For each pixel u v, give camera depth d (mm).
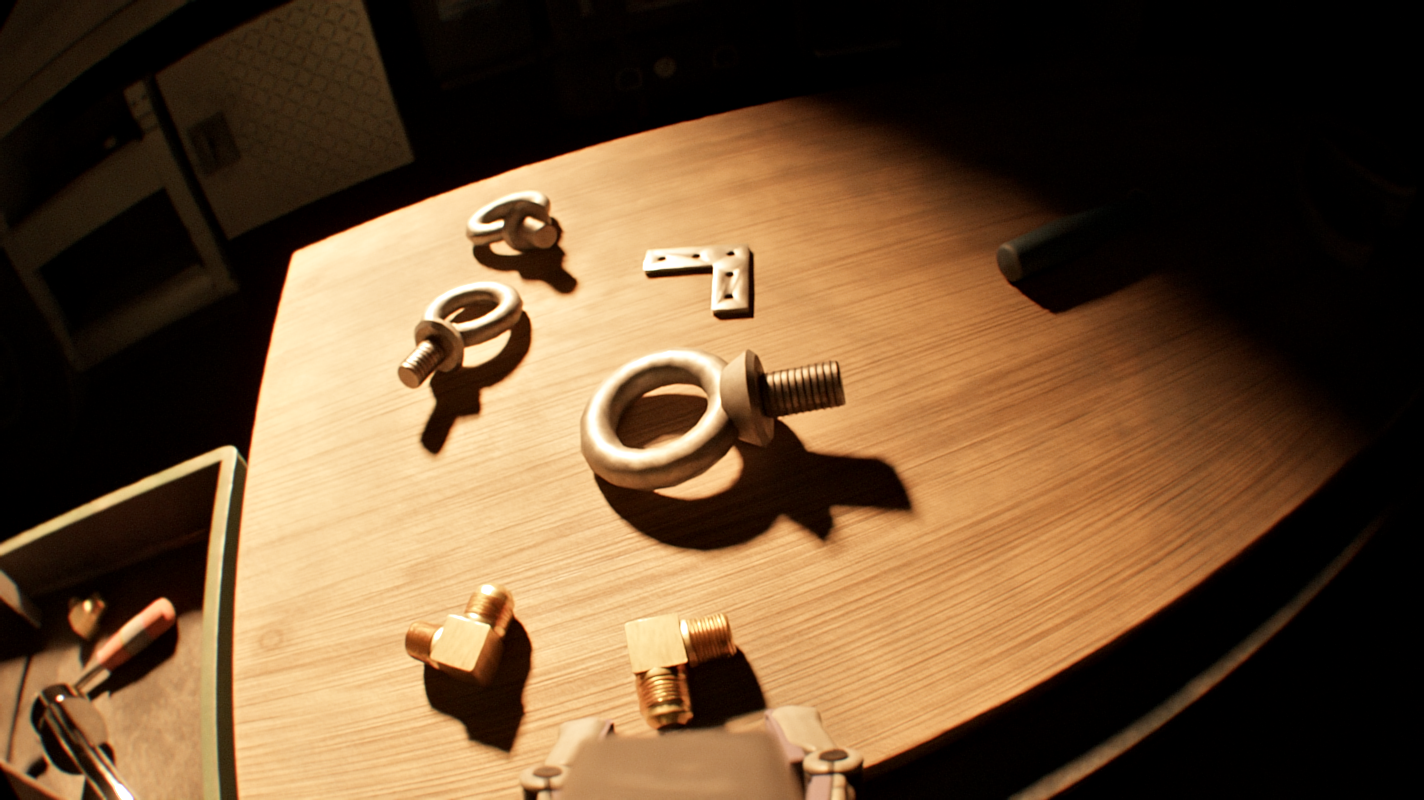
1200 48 2139
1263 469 273
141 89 1118
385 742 241
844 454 317
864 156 497
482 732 243
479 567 296
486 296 415
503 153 2584
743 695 246
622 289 417
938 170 475
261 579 300
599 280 426
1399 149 1984
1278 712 872
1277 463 273
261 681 260
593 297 415
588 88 1774
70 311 1480
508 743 240
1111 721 232
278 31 1225
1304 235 395
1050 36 2152
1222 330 339
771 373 312
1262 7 1990
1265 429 288
